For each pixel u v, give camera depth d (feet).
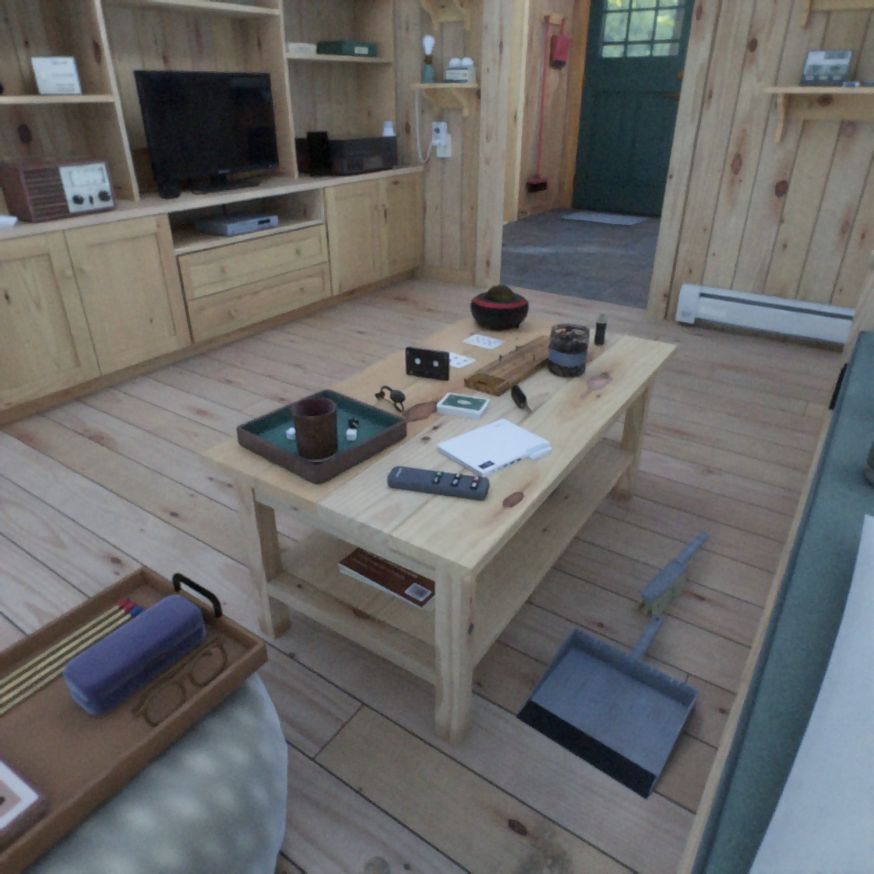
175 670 2.583
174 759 2.403
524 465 3.514
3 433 6.847
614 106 17.896
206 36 9.006
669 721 3.684
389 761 3.483
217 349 9.059
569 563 4.941
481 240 11.492
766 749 1.941
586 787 3.348
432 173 11.591
